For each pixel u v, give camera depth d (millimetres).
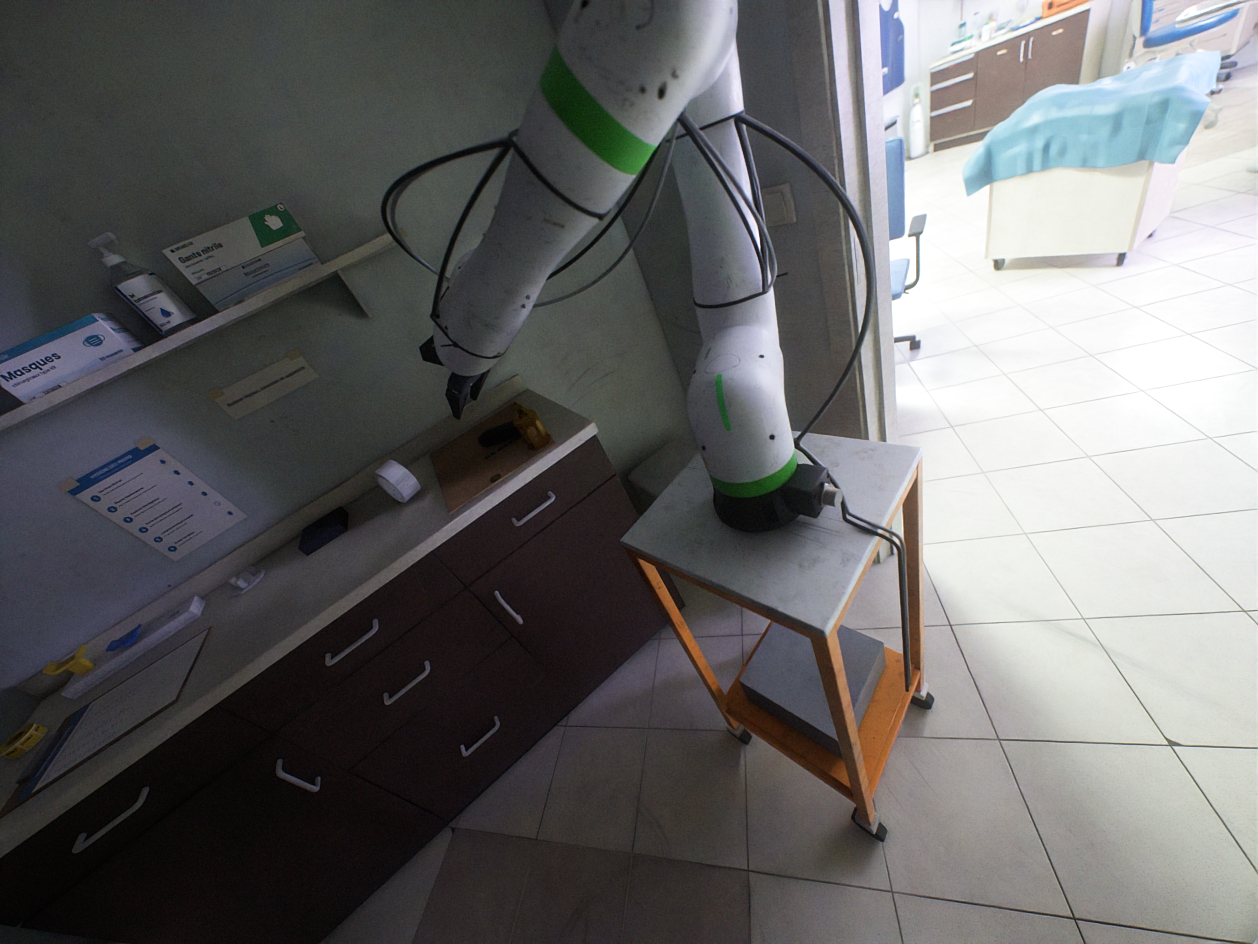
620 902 1069
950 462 1696
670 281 1472
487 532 1055
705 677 1019
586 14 360
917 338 2415
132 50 853
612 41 358
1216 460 1330
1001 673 1130
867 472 677
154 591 1133
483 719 1231
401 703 1078
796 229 988
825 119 794
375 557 986
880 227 918
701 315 696
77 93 836
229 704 876
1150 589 1146
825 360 1149
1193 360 1632
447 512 1020
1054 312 2144
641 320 1638
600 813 1231
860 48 746
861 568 568
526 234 491
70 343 830
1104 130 1947
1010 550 1357
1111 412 1595
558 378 1537
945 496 1589
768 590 585
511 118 1219
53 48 807
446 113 1140
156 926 937
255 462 1160
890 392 1169
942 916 867
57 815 768
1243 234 2058
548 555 1171
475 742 1242
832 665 560
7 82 793
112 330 860
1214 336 1679
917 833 968
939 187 4187
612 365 1634
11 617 1011
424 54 1081
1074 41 3913
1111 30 3984
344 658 969
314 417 1197
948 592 1331
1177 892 788
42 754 862
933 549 1453
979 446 1702
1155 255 2185
